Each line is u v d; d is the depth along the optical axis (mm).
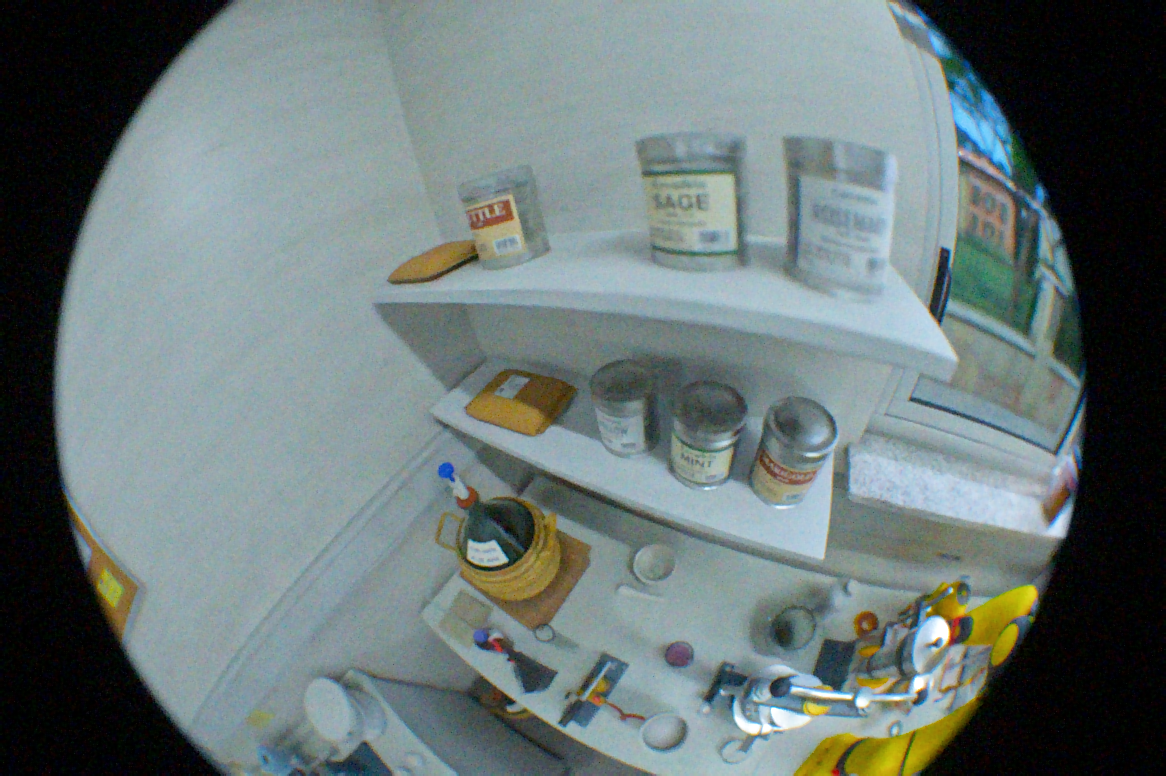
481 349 957
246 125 224
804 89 190
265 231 375
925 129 110
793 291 220
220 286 324
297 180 390
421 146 565
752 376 514
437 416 782
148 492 188
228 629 300
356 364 636
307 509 562
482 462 1059
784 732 343
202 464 328
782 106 227
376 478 727
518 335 817
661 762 391
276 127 288
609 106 349
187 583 232
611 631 745
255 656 324
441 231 723
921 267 243
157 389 225
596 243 436
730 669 557
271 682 334
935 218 183
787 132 248
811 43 130
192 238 233
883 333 153
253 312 403
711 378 571
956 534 278
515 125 440
